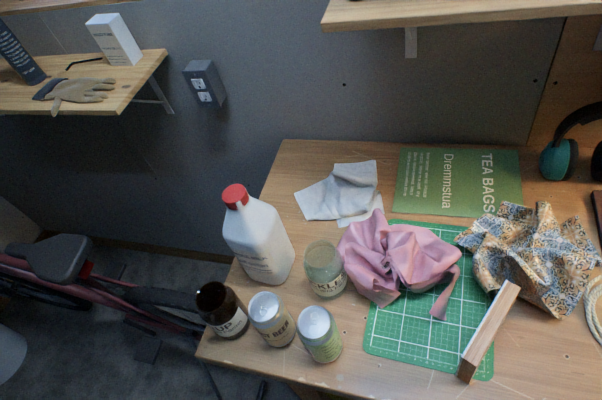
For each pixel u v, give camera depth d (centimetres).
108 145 139.9
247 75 97.8
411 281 71.8
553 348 64.0
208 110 111.7
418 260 73.6
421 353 67.5
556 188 82.4
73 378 176.9
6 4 105.6
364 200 86.5
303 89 96.7
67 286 148.1
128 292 125.1
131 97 88.2
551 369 62.2
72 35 102.6
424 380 65.0
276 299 66.8
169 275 201.5
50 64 106.6
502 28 73.1
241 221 67.9
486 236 70.0
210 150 126.4
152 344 147.8
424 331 69.6
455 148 95.2
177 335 179.3
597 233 74.5
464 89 85.2
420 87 87.6
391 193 90.8
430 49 80.0
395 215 86.7
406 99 91.1
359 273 69.9
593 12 44.3
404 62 83.8
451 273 72.9
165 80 106.7
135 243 208.6
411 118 95.1
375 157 99.0
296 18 82.3
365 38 81.8
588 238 69.5
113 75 94.4
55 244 103.0
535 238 71.2
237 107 107.7
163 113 117.9
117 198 171.6
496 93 83.9
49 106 91.5
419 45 79.9
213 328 71.8
